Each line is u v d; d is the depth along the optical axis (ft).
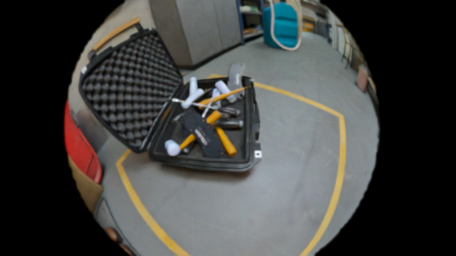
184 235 0.852
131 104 1.206
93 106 0.687
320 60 3.105
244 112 1.767
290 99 1.885
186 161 1.151
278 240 0.687
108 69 0.791
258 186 1.122
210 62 3.584
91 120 1.575
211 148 1.273
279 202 0.962
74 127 0.990
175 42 2.777
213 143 1.261
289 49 3.741
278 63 2.934
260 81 2.374
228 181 1.215
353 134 1.142
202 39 2.895
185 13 2.030
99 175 1.263
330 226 0.513
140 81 1.329
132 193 1.192
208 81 2.121
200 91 1.950
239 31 4.000
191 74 3.173
